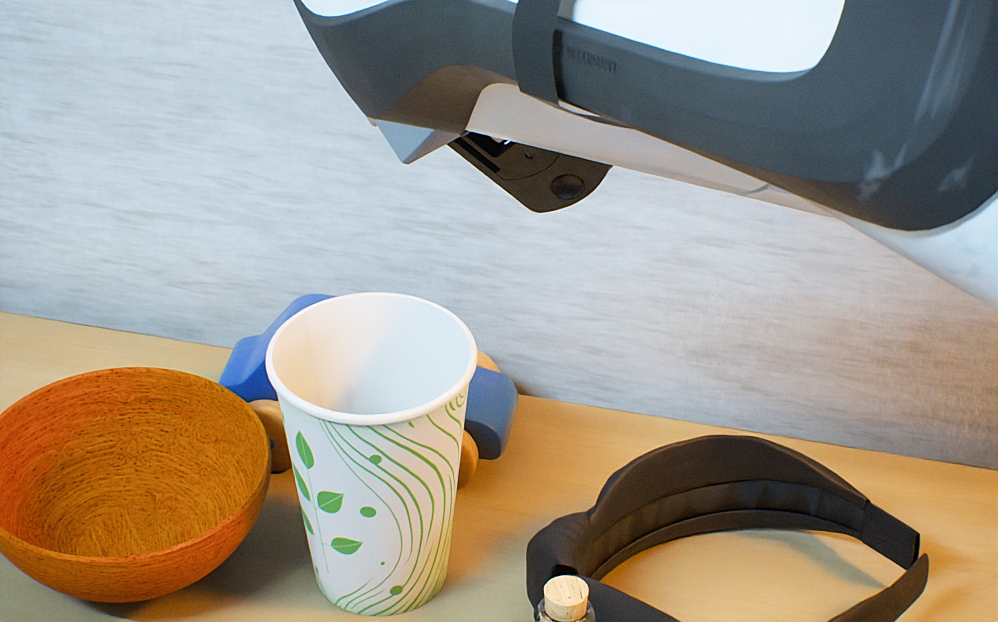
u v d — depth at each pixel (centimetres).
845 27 39.4
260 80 108.0
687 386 111.5
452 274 111.3
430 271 111.5
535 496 106.6
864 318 107.0
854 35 39.2
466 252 110.4
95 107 111.2
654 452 100.4
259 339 109.1
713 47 42.5
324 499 97.1
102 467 105.3
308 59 106.8
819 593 101.6
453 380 99.2
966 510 105.6
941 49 37.9
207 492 104.2
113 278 116.6
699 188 105.4
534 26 46.3
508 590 101.9
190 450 105.2
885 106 38.6
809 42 40.4
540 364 112.9
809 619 100.4
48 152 113.3
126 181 113.1
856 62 39.1
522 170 84.0
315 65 106.8
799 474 101.6
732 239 106.4
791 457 101.1
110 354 114.7
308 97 107.9
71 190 114.2
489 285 111.1
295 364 98.9
